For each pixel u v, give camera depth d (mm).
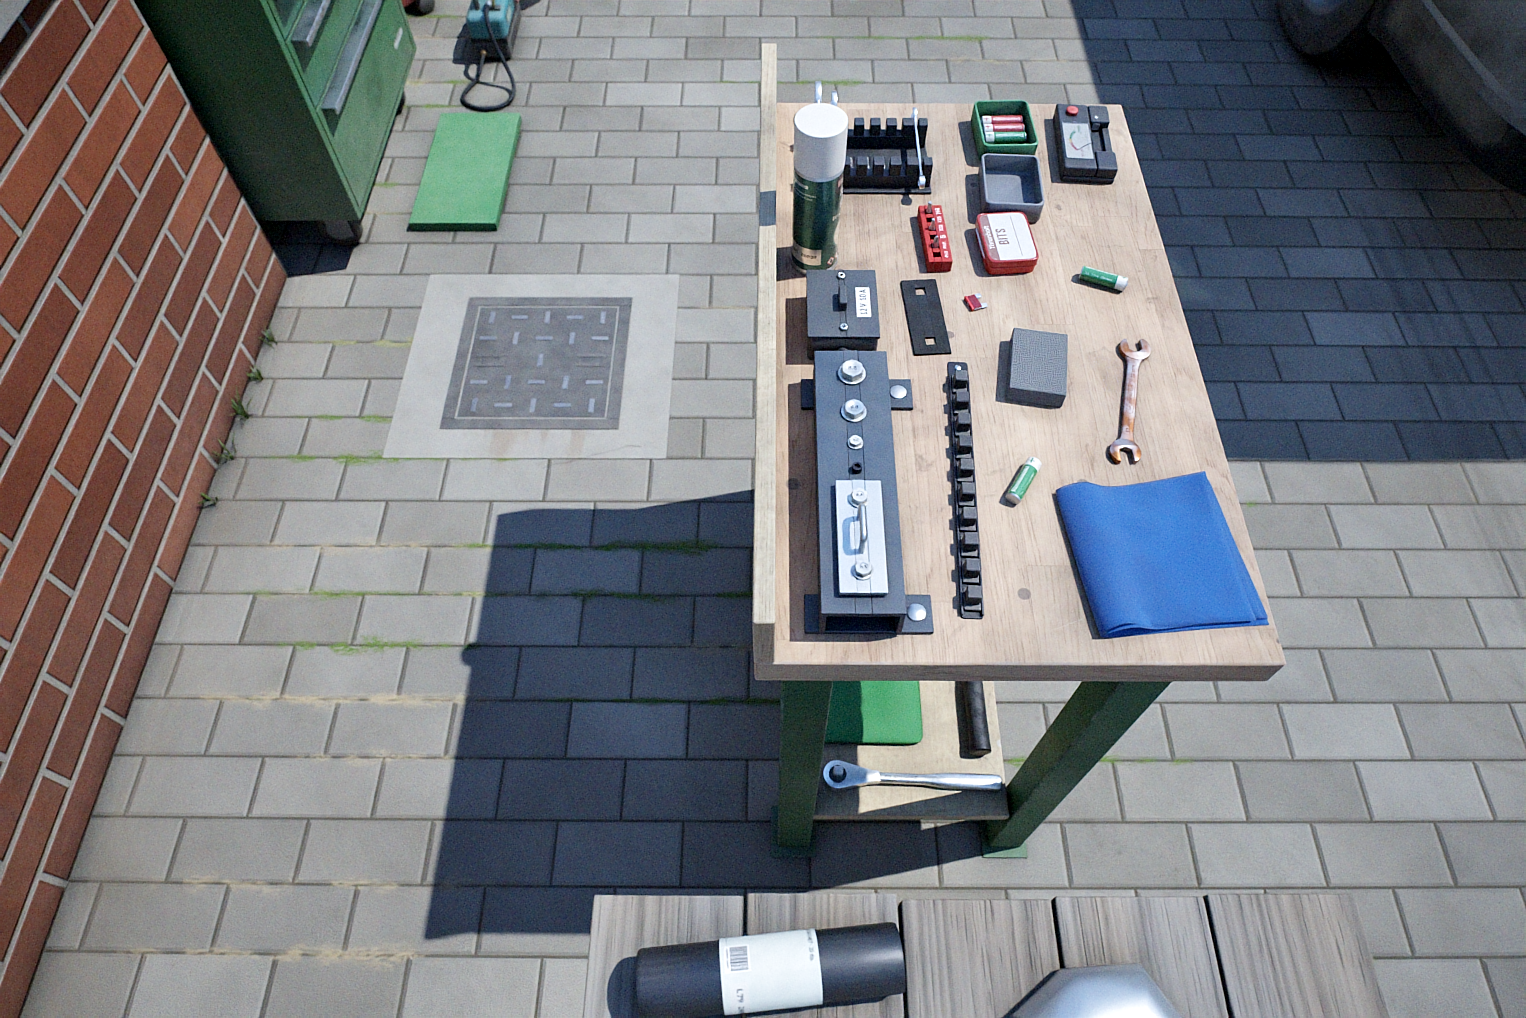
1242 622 842
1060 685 1680
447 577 1791
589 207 2314
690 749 1621
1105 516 882
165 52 1767
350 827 1553
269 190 2034
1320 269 2207
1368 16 2314
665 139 2445
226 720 1646
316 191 2037
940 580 865
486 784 1590
